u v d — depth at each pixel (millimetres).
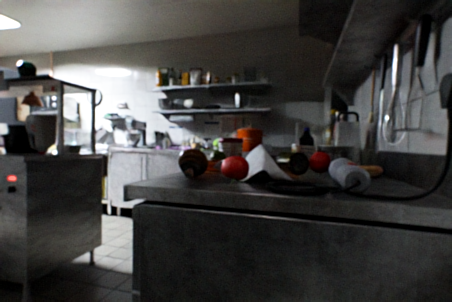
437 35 598
